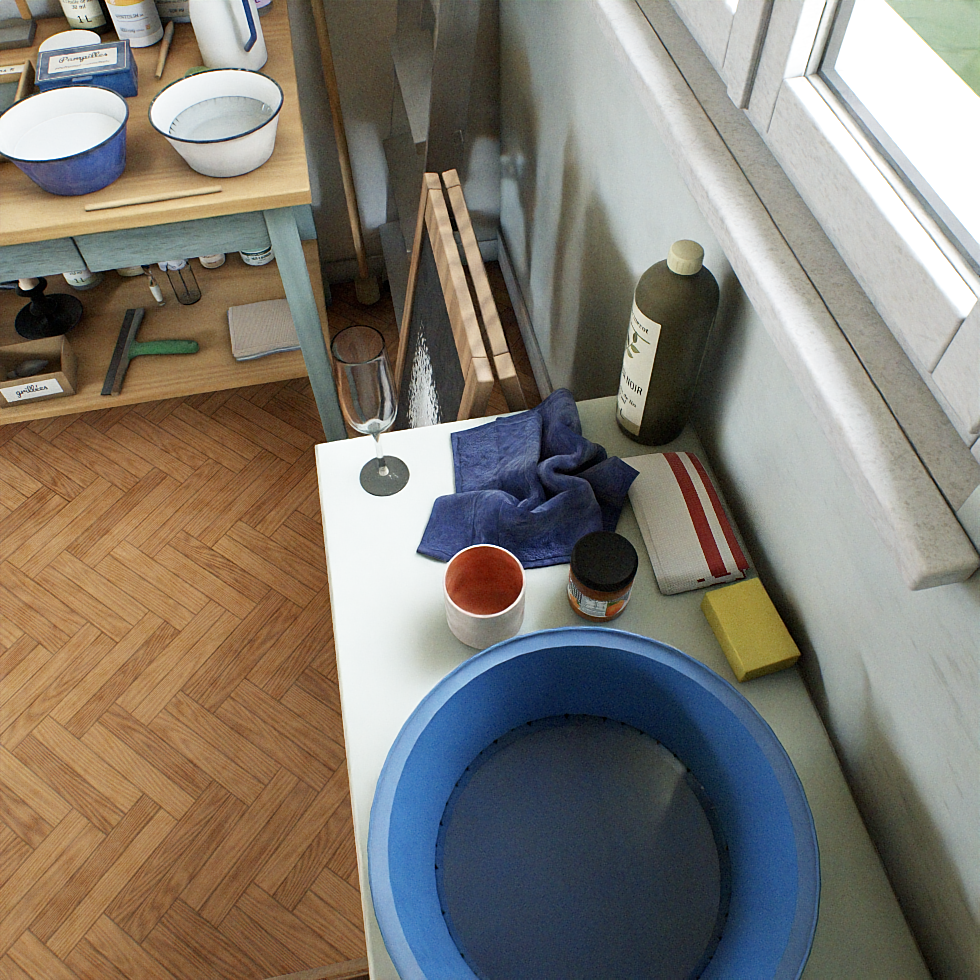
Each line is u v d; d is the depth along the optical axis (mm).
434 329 1238
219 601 1711
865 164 645
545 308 1818
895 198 621
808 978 681
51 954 1347
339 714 1573
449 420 1172
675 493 923
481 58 1840
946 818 641
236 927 1368
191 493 1866
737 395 896
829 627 779
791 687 823
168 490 1871
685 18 945
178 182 1287
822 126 676
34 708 1585
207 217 1278
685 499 919
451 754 733
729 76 813
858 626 726
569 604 878
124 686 1608
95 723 1567
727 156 803
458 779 753
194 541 1794
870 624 705
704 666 710
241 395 2030
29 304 1869
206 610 1700
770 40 725
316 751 1533
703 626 862
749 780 693
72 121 1301
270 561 1764
